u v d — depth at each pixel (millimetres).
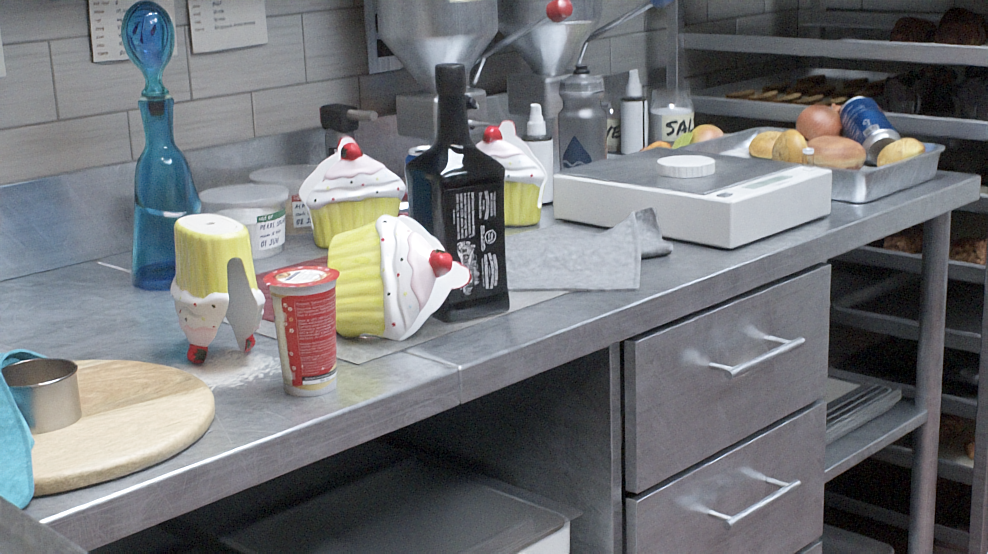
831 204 1966
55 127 1767
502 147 1867
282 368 1275
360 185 1791
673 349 1604
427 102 1991
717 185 1784
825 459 2040
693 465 1695
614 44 2549
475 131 2050
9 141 1725
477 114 2045
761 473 1794
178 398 1238
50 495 1085
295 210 1882
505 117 2328
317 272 1285
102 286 1680
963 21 2300
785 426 1819
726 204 1719
